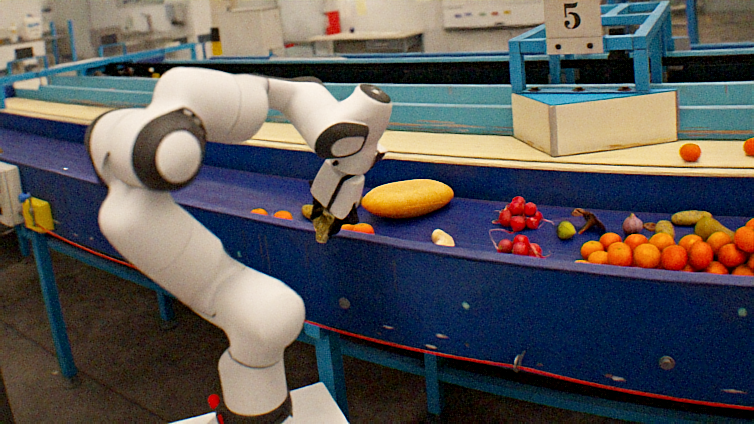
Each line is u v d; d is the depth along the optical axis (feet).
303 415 3.508
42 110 10.714
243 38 17.540
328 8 27.704
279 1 53.545
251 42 17.379
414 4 25.275
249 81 3.203
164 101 2.825
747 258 3.657
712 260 3.669
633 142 5.447
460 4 24.050
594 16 5.625
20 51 13.056
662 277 3.163
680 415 4.974
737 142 5.098
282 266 4.788
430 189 5.465
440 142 6.514
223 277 3.053
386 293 4.243
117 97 10.244
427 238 4.988
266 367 2.927
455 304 3.934
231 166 7.601
